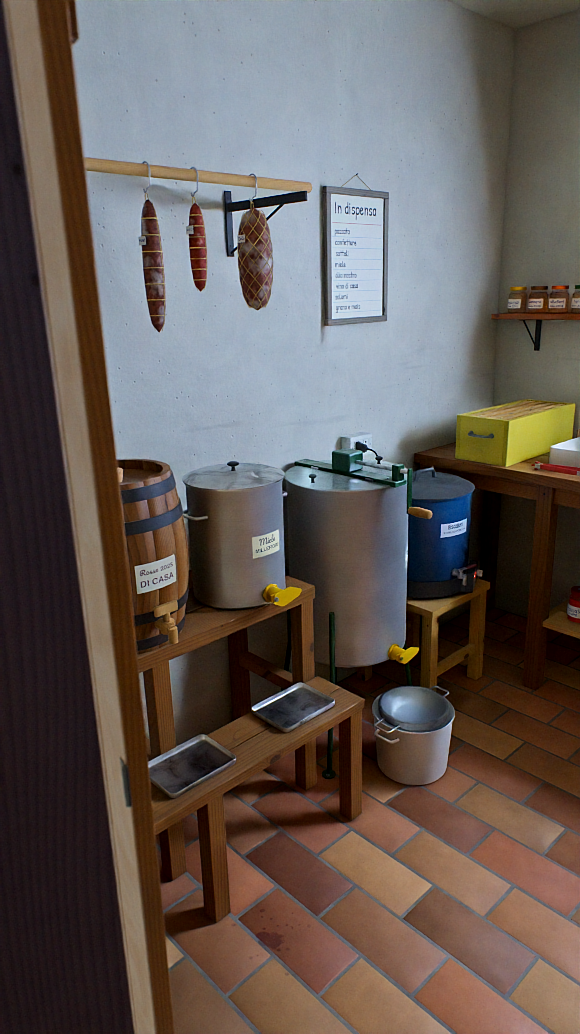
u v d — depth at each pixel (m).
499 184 3.039
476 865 2.011
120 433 2.027
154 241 1.624
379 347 2.717
